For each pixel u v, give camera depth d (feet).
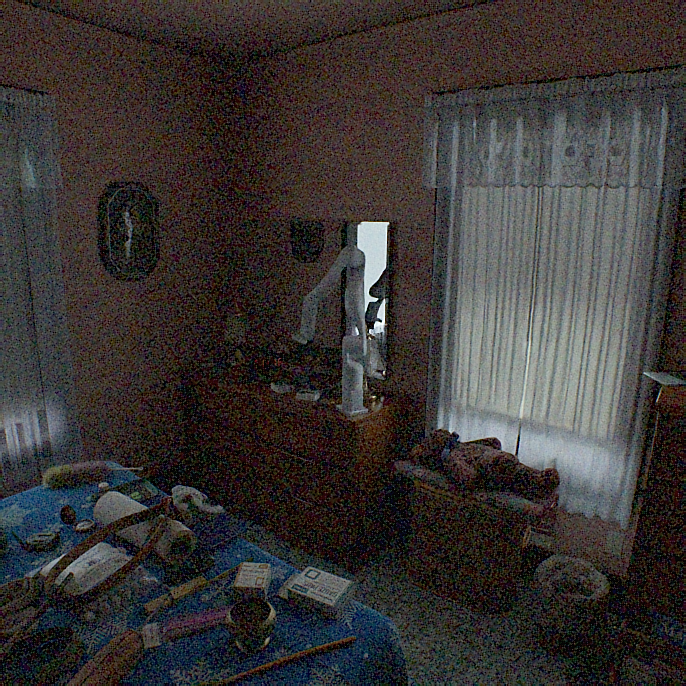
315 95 8.605
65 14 6.985
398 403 8.139
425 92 7.383
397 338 8.461
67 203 7.518
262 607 4.101
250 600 4.096
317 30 7.841
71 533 5.254
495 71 6.702
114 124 7.911
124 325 8.652
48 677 3.423
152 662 3.684
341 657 3.819
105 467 6.500
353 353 7.293
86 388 8.224
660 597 5.065
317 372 9.524
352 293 7.447
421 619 6.939
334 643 3.902
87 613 4.007
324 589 4.409
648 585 5.123
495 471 6.327
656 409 4.782
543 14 6.183
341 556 7.874
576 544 7.146
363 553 7.970
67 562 4.269
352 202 8.533
